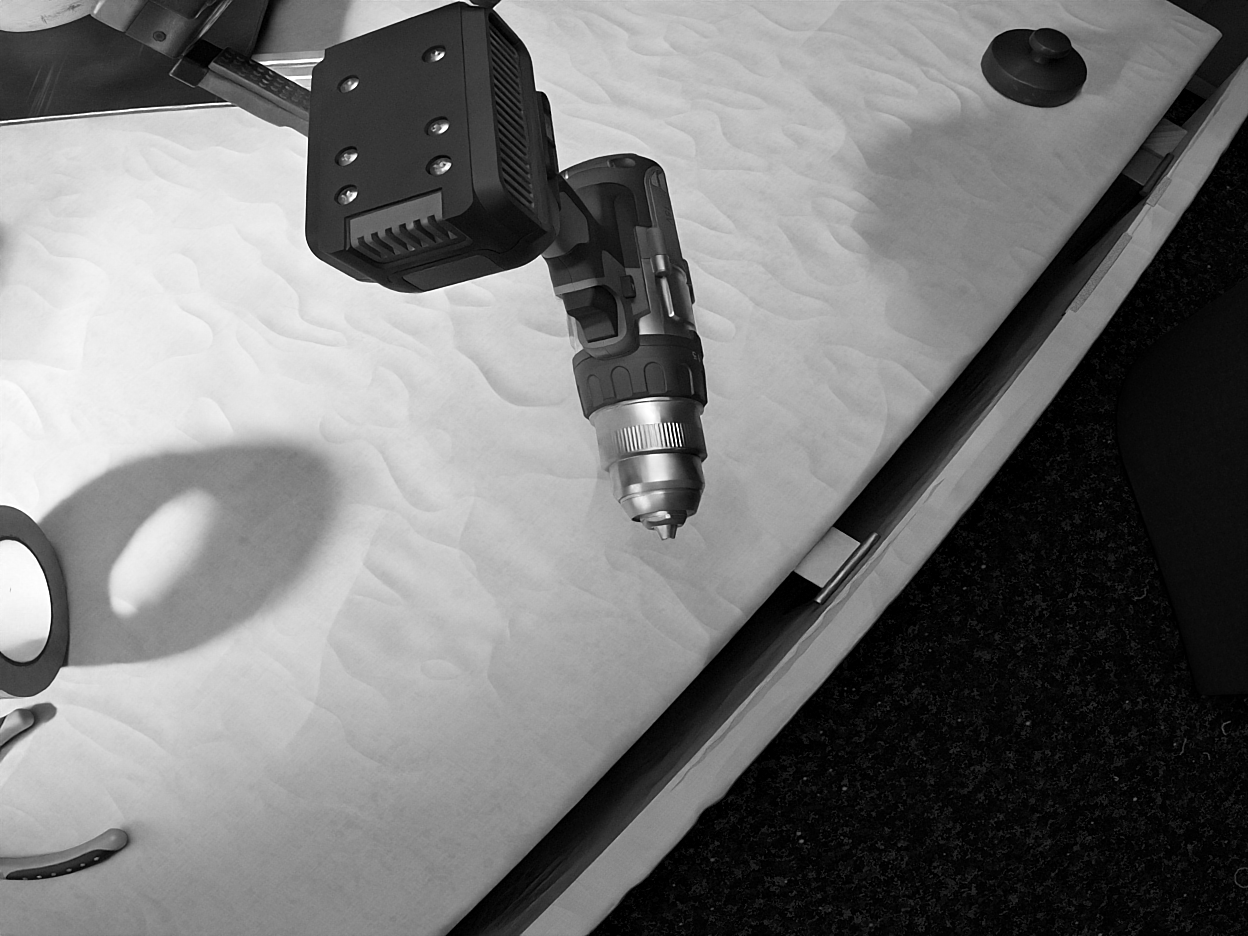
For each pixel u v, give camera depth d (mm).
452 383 587
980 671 1362
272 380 582
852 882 1256
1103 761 1325
